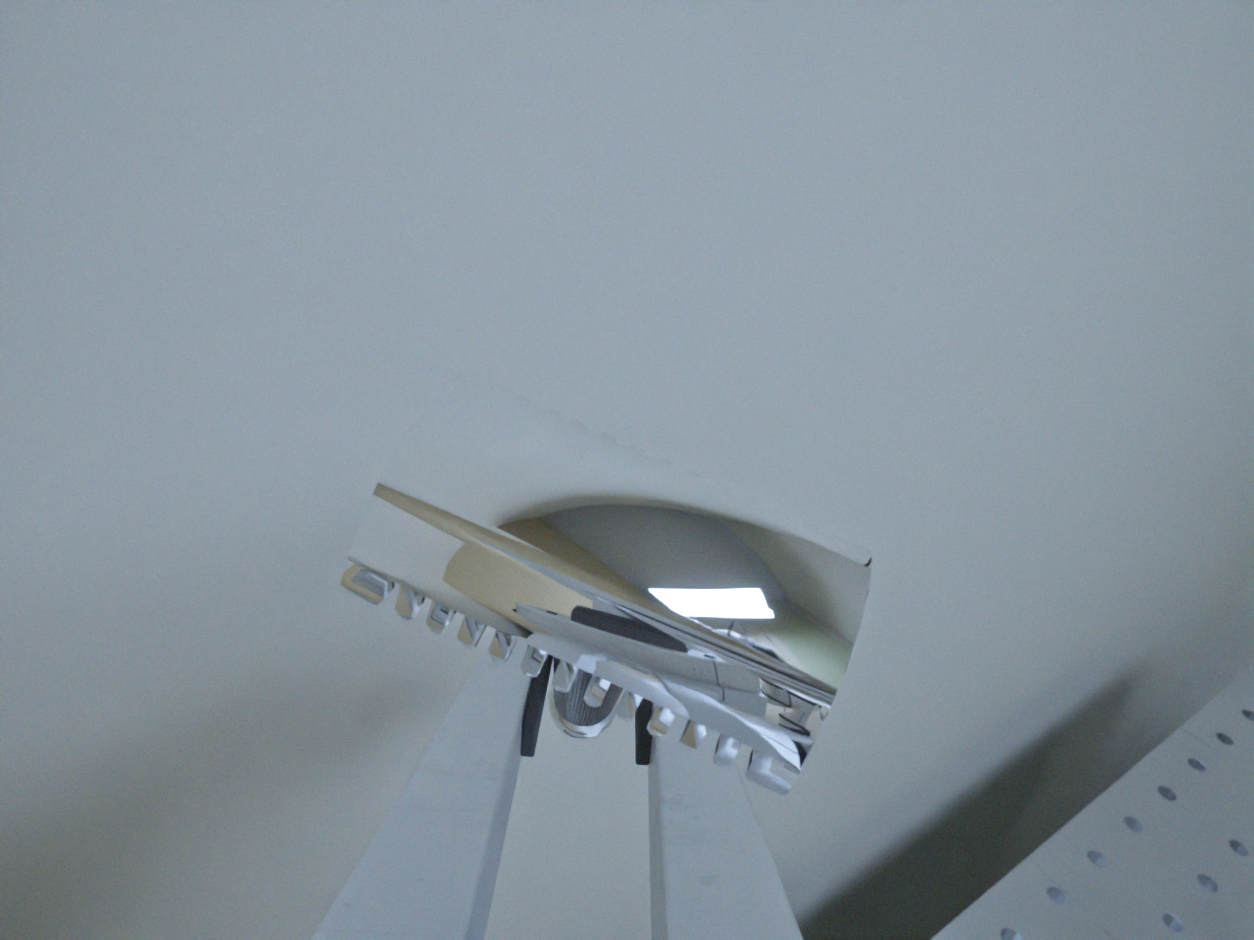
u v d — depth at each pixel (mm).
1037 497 484
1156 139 355
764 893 83
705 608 77
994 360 367
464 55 165
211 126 146
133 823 211
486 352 204
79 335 149
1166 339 482
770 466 303
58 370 150
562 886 369
